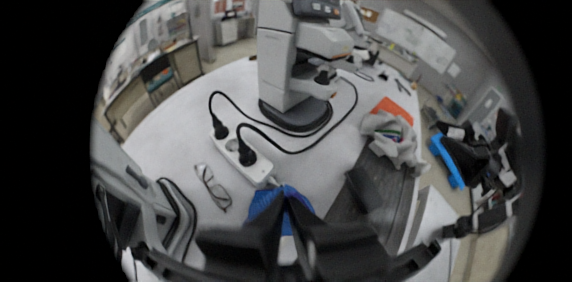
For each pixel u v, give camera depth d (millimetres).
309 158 338
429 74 3556
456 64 2568
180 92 368
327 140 382
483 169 88
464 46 1882
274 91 332
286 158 324
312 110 410
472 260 653
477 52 1593
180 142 267
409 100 733
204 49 1727
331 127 406
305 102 425
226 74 481
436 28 2142
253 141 328
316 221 71
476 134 1788
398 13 2624
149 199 94
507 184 68
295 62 272
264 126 362
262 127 359
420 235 326
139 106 948
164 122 278
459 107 3422
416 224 372
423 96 3333
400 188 344
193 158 258
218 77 460
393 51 2625
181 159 245
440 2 1075
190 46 1074
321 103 440
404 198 328
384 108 562
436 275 232
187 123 304
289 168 311
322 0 162
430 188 447
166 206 143
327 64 463
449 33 1990
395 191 335
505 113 59
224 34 2268
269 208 80
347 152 374
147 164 191
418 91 3447
